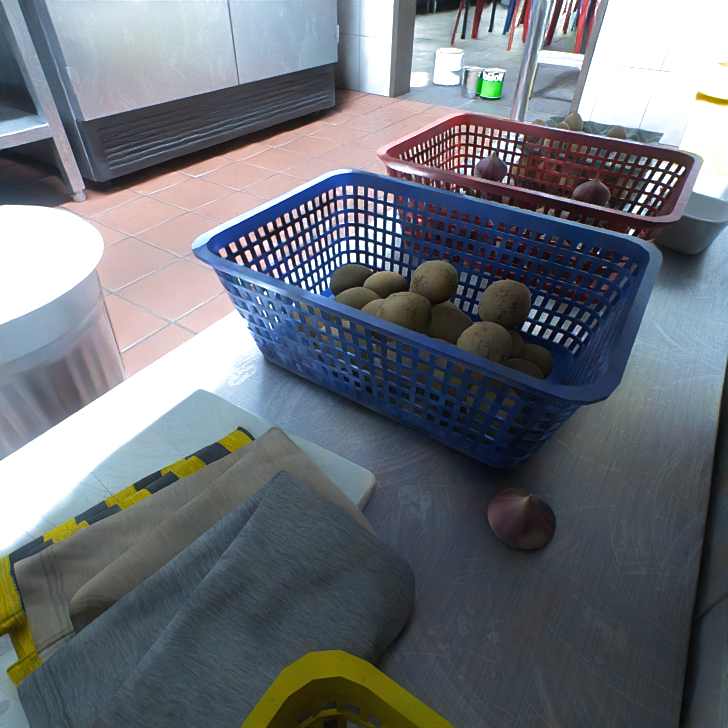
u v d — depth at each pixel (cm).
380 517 42.7
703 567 41.8
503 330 46.5
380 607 34.0
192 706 28.7
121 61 135.9
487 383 37.7
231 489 39.2
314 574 34.5
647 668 34.1
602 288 66.2
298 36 186.1
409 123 218.0
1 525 39.7
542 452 48.6
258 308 49.6
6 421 57.0
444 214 71.5
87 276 58.9
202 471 41.1
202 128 167.8
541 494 44.8
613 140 78.7
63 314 55.3
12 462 46.4
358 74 258.1
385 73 249.8
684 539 41.6
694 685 34.1
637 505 44.1
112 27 130.7
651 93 194.3
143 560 34.7
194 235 130.9
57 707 29.3
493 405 39.3
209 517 37.7
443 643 35.1
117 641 31.6
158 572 34.0
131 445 46.2
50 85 133.5
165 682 29.0
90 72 130.4
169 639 30.3
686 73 185.2
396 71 246.1
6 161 171.3
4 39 133.7
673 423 51.9
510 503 39.8
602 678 33.6
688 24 177.5
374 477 44.2
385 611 33.9
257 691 29.4
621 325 40.9
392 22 233.2
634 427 51.4
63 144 135.2
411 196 62.5
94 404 52.4
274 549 35.2
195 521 37.2
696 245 79.1
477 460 47.6
